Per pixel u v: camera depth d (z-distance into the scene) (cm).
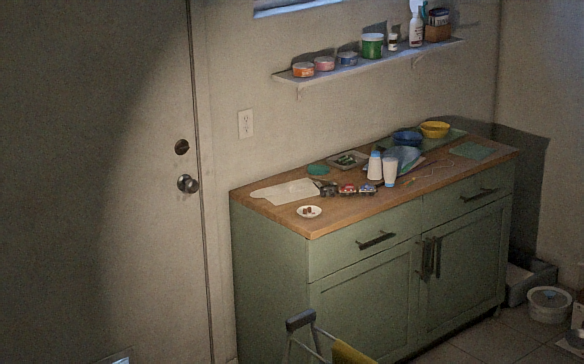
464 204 351.3
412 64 378.2
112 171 295.3
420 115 392.3
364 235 316.1
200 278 334.8
